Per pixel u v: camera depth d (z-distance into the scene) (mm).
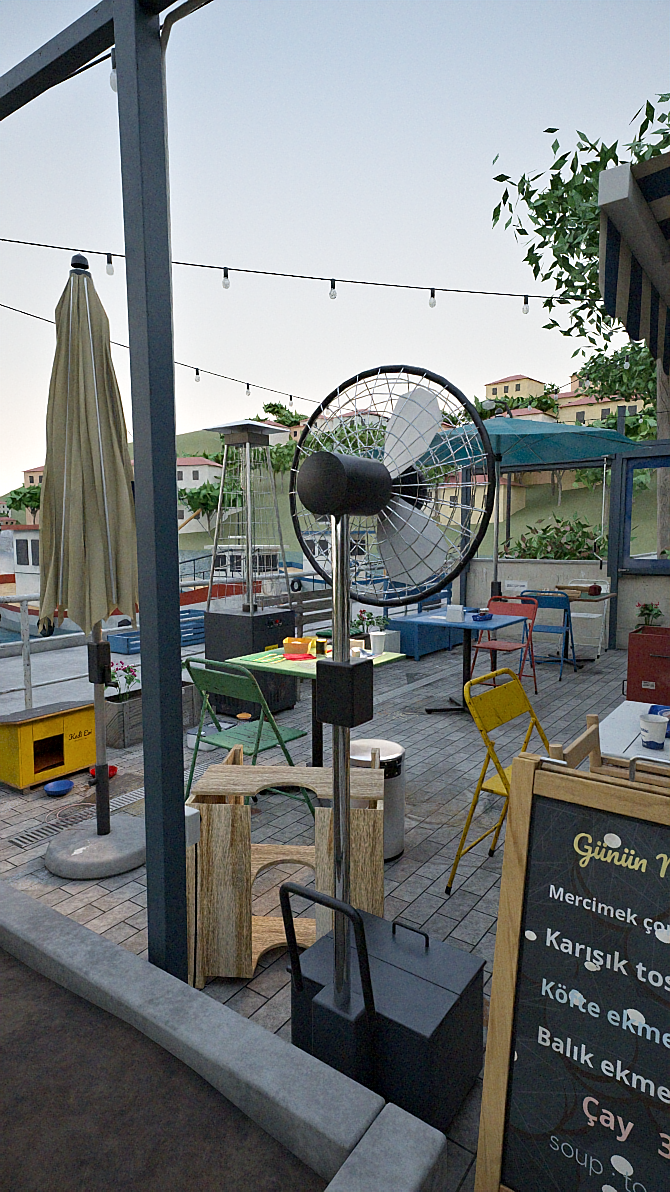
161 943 1639
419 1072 1474
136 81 1441
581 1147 1154
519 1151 1208
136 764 4054
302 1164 1193
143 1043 1423
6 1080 1350
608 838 1193
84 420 2621
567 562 8194
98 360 2694
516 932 1253
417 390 1493
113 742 4363
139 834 2943
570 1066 1179
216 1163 1187
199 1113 1271
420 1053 1469
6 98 1745
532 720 2715
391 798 2818
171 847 1625
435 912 2471
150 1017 1433
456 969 1672
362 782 2137
